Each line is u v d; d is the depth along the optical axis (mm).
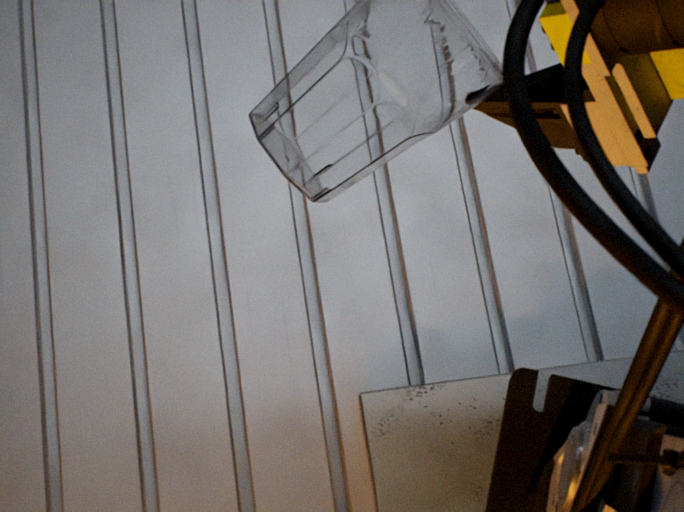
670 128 869
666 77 586
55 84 877
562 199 353
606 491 530
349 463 778
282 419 788
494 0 906
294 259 829
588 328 826
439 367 802
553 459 689
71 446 780
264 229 837
